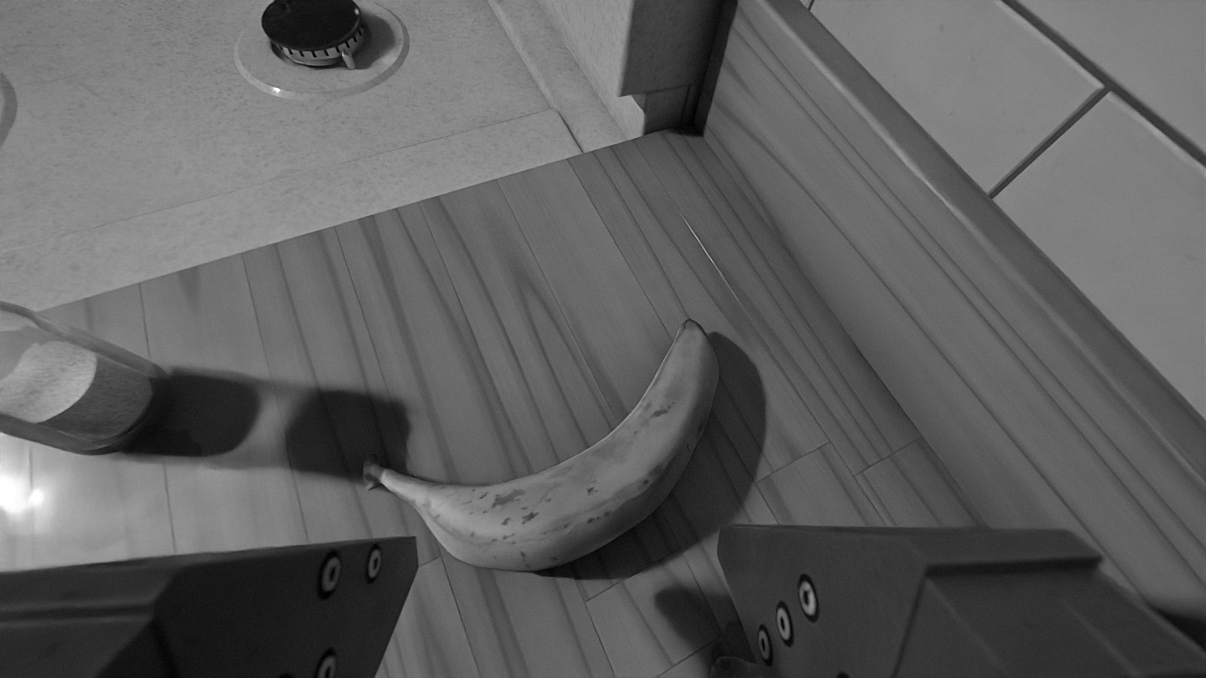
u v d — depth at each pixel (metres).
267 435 0.211
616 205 0.284
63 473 0.197
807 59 0.219
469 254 0.260
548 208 0.278
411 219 0.266
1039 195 0.181
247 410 0.215
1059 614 0.059
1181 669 0.053
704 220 0.285
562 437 0.223
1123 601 0.061
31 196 0.289
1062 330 0.166
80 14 0.357
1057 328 0.167
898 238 0.211
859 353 0.257
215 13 0.371
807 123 0.232
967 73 0.187
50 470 0.197
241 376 0.221
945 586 0.062
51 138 0.308
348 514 0.201
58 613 0.052
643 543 0.207
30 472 0.196
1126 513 0.169
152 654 0.053
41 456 0.199
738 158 0.290
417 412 0.221
